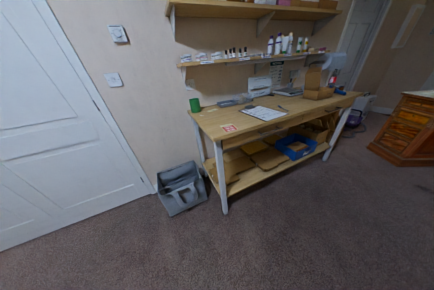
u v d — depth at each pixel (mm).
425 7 2081
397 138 1527
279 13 1030
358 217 1098
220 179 944
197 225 1157
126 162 1215
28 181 977
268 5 900
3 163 875
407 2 1883
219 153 820
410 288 753
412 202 1165
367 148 1854
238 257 941
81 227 1234
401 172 1453
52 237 1178
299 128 1645
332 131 1732
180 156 1437
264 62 1189
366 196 1250
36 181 994
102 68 859
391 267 832
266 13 1001
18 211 1038
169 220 1217
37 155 931
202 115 1058
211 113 1083
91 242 1113
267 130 916
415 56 2285
